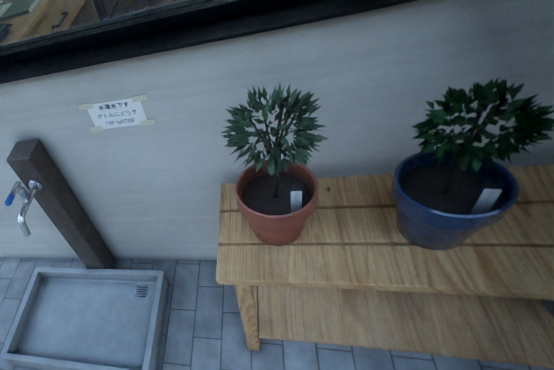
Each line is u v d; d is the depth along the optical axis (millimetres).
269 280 871
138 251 1583
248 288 924
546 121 573
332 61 799
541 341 934
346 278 819
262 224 831
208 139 1036
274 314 1164
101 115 1047
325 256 866
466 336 981
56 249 1721
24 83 1017
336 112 890
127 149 1131
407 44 744
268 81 865
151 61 888
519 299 1002
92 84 974
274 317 1158
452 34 716
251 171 916
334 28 748
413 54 756
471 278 746
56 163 1250
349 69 805
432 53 748
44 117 1099
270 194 881
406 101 834
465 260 771
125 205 1351
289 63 822
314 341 1085
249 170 910
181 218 1342
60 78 980
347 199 947
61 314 1534
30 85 1018
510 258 750
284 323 1137
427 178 783
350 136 933
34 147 1131
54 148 1194
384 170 993
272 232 861
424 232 762
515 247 760
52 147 1193
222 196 1081
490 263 754
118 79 946
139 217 1391
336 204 947
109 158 1178
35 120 1116
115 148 1138
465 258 773
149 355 1250
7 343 1454
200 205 1264
